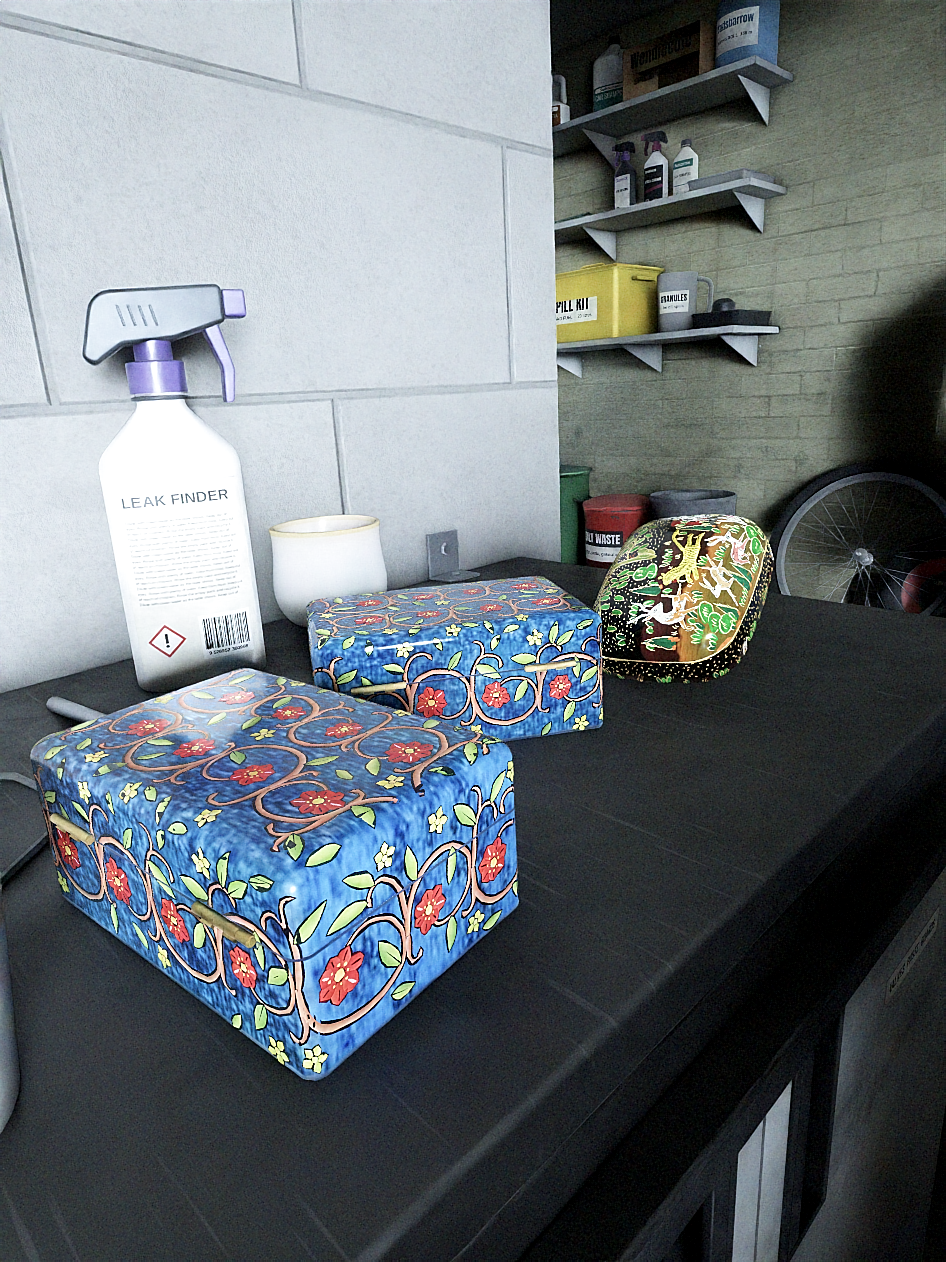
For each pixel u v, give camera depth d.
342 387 0.678
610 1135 0.245
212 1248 0.172
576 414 3.490
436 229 0.719
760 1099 0.271
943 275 2.394
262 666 0.538
